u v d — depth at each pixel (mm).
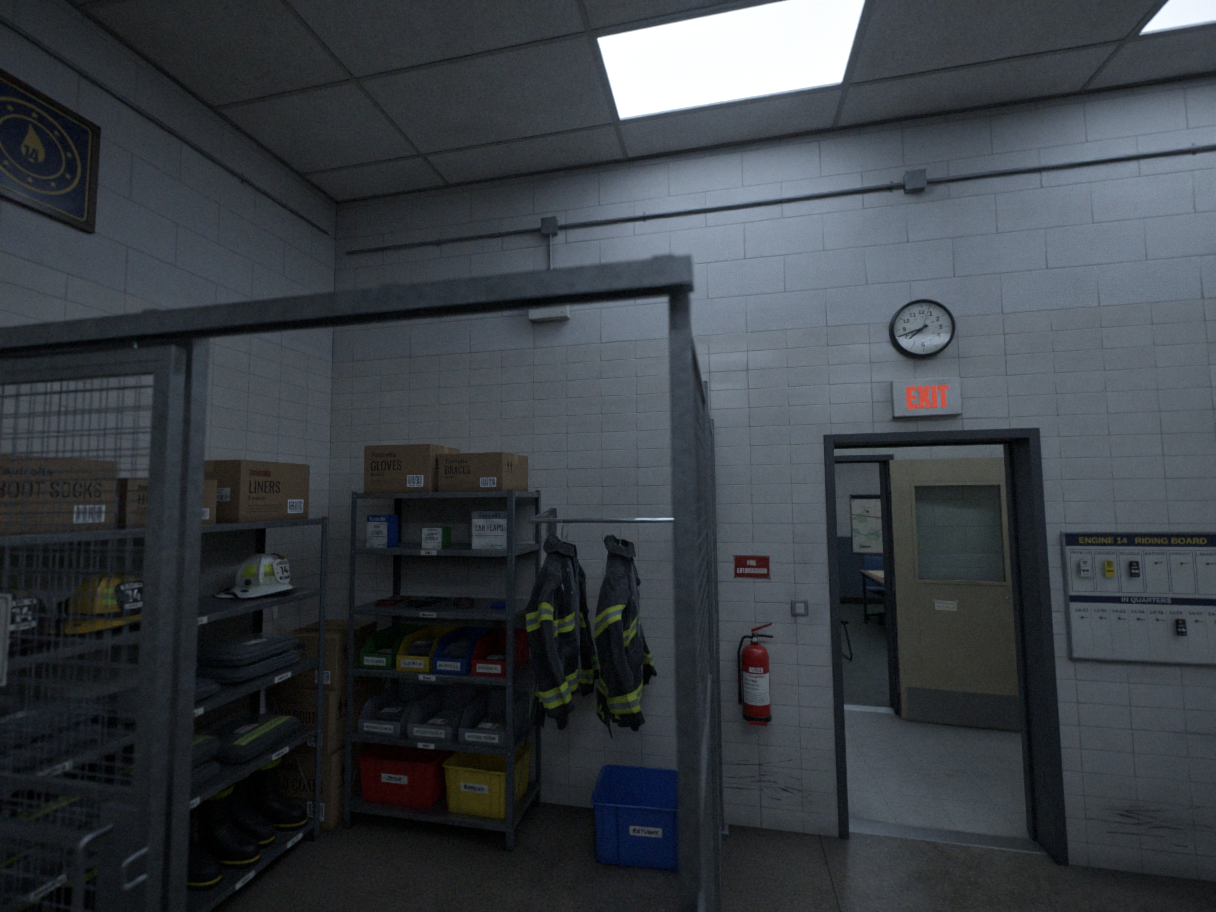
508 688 2825
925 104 2900
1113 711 2624
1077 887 2471
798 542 2990
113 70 2416
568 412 3331
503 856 2725
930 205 2958
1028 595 2814
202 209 2817
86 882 2012
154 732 1090
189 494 1209
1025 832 2874
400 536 3513
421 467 3066
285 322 1131
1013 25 2417
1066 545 2698
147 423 2520
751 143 3199
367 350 3674
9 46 2062
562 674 2528
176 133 2666
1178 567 2593
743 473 3079
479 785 2865
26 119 2087
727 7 2309
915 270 2953
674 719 3071
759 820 2938
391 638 3344
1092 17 2380
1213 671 2550
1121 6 2328
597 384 3303
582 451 3296
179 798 1171
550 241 3408
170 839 1152
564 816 3061
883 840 2820
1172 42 2518
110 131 2399
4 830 1162
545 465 3341
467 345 3513
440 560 3452
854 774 3487
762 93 2818
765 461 3057
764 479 3052
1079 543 2687
